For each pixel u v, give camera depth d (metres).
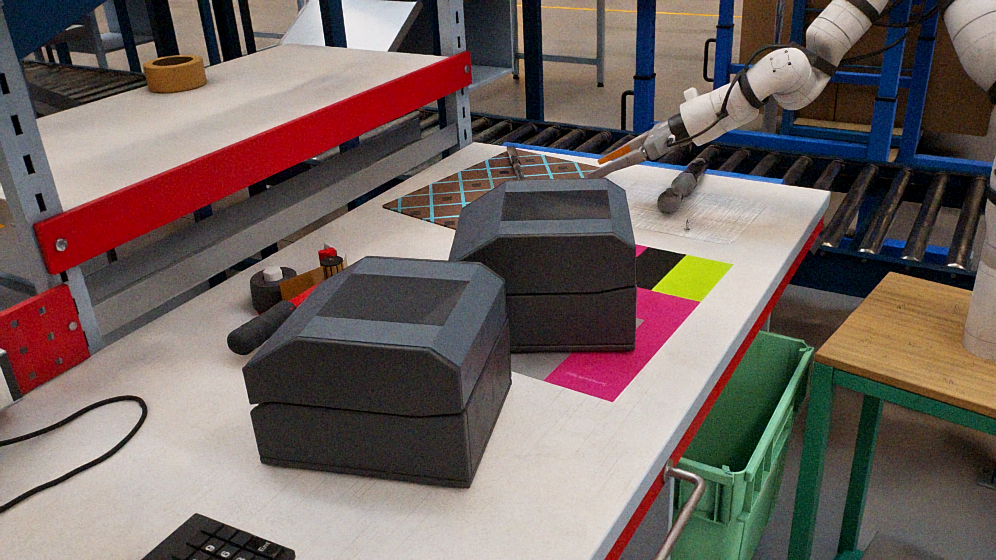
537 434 0.993
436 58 1.816
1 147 1.042
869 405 1.645
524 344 1.136
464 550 0.838
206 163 1.295
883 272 2.161
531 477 0.928
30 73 4.437
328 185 1.707
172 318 1.284
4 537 0.885
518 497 0.901
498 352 0.994
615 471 0.929
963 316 1.398
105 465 0.982
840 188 2.801
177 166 1.263
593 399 1.049
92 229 1.151
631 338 1.123
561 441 0.980
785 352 1.492
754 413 1.567
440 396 0.860
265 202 1.576
